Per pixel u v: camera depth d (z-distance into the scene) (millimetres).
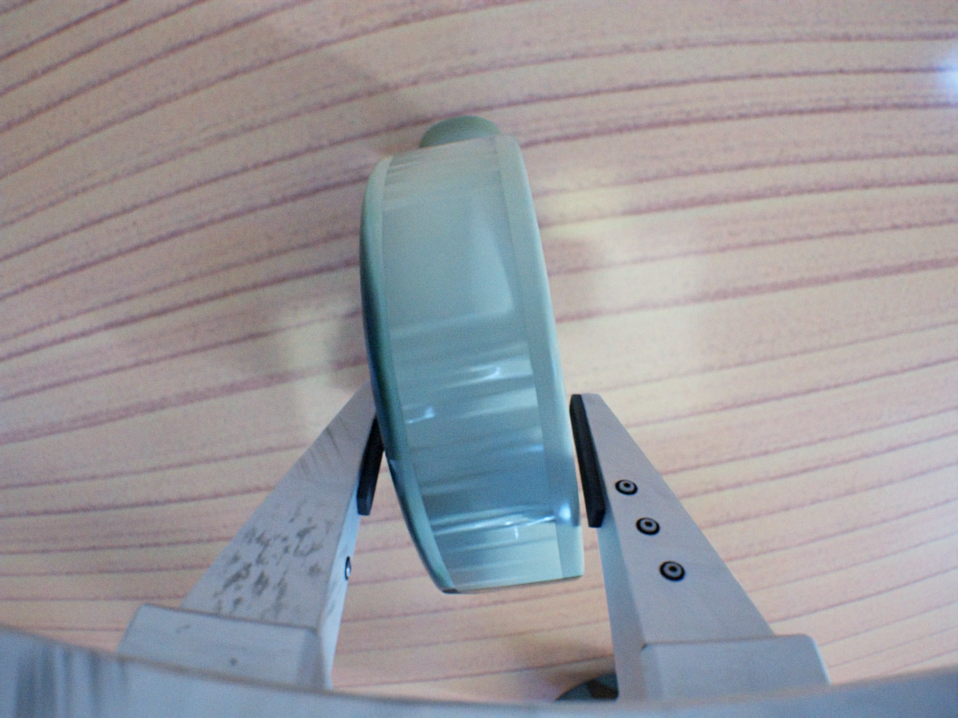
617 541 83
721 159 185
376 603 242
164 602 248
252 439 220
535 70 179
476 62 178
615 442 104
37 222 195
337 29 175
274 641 61
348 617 245
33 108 181
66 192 192
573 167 188
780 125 181
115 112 183
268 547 76
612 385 210
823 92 176
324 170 190
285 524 80
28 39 173
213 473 225
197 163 189
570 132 184
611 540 87
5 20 171
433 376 87
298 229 196
